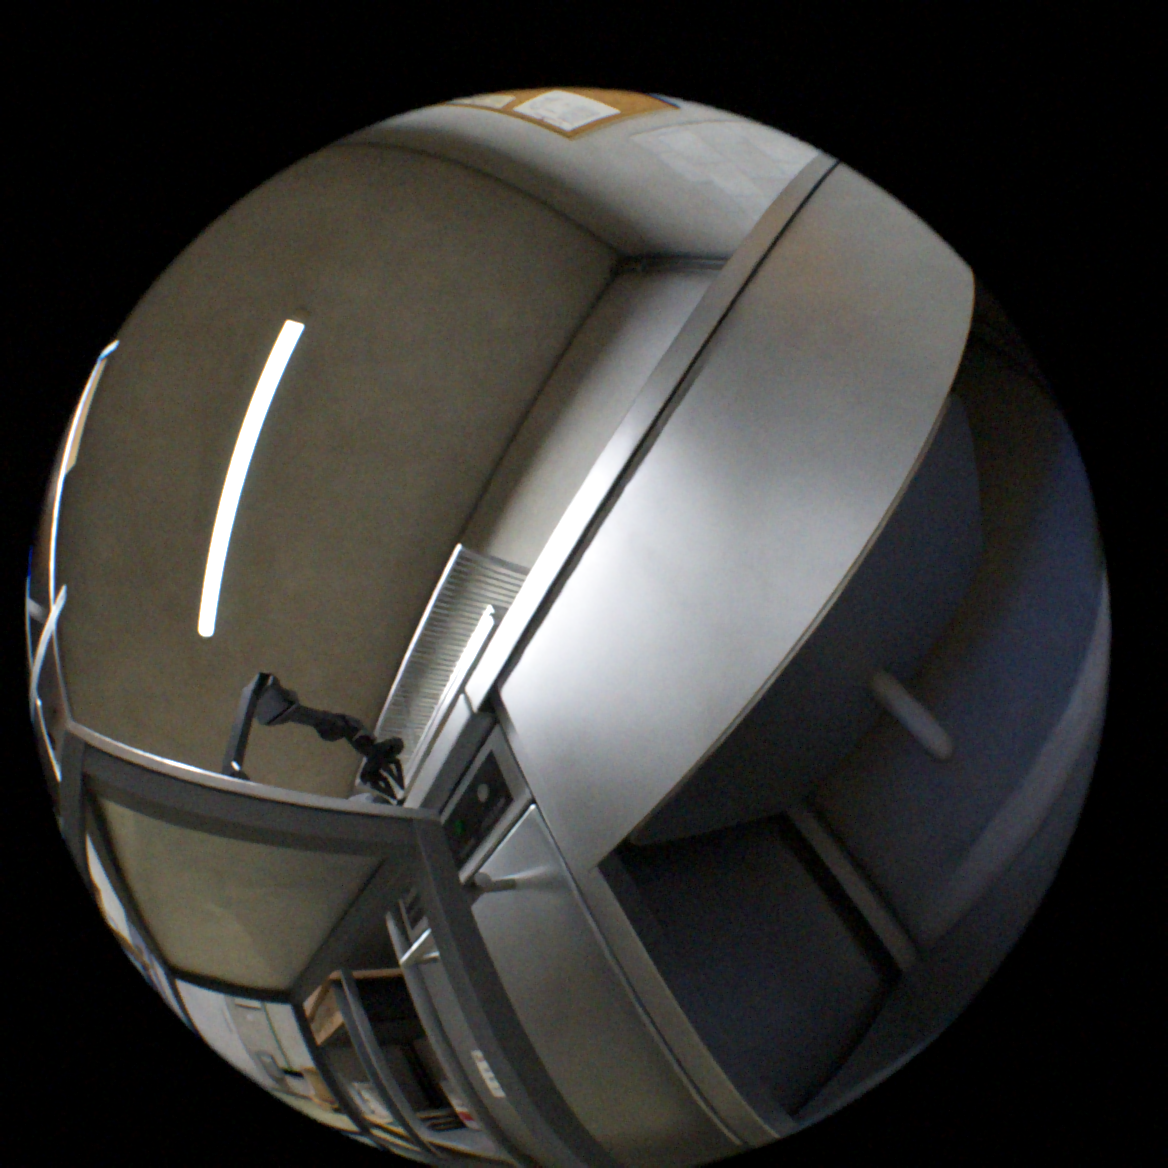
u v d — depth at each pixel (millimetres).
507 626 555
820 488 289
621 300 1641
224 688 2126
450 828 654
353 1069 1453
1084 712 340
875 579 329
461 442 1984
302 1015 775
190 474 1445
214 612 1792
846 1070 244
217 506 1602
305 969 712
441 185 1144
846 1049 323
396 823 478
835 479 280
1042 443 435
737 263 365
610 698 412
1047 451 426
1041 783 413
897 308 230
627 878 407
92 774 221
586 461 1589
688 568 372
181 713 2052
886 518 285
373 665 2516
